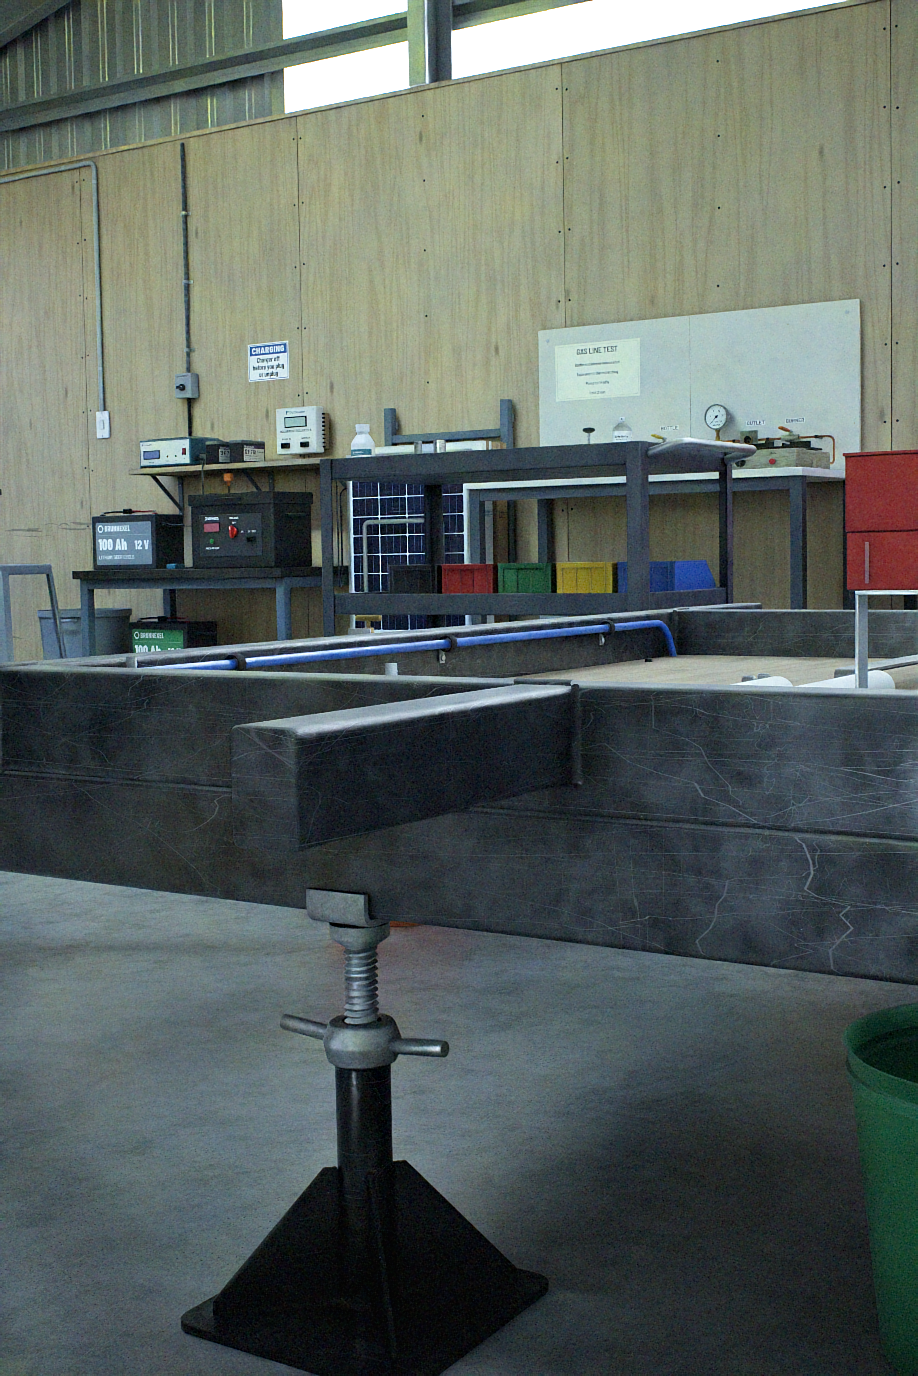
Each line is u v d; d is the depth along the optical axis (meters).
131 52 7.381
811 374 5.516
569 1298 1.460
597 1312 1.432
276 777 0.992
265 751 0.995
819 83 5.455
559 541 6.103
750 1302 1.445
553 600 3.661
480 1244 1.465
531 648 2.470
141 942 2.862
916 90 5.286
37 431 7.513
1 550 7.694
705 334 5.710
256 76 7.015
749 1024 2.299
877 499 4.828
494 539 6.084
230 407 6.896
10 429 7.606
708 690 1.210
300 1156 1.821
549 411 6.060
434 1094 2.024
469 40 6.444
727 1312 1.427
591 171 5.926
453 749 1.127
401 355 6.420
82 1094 2.047
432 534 4.386
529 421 6.135
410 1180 1.447
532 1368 1.335
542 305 6.071
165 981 2.593
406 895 1.365
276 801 0.993
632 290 5.873
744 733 1.194
